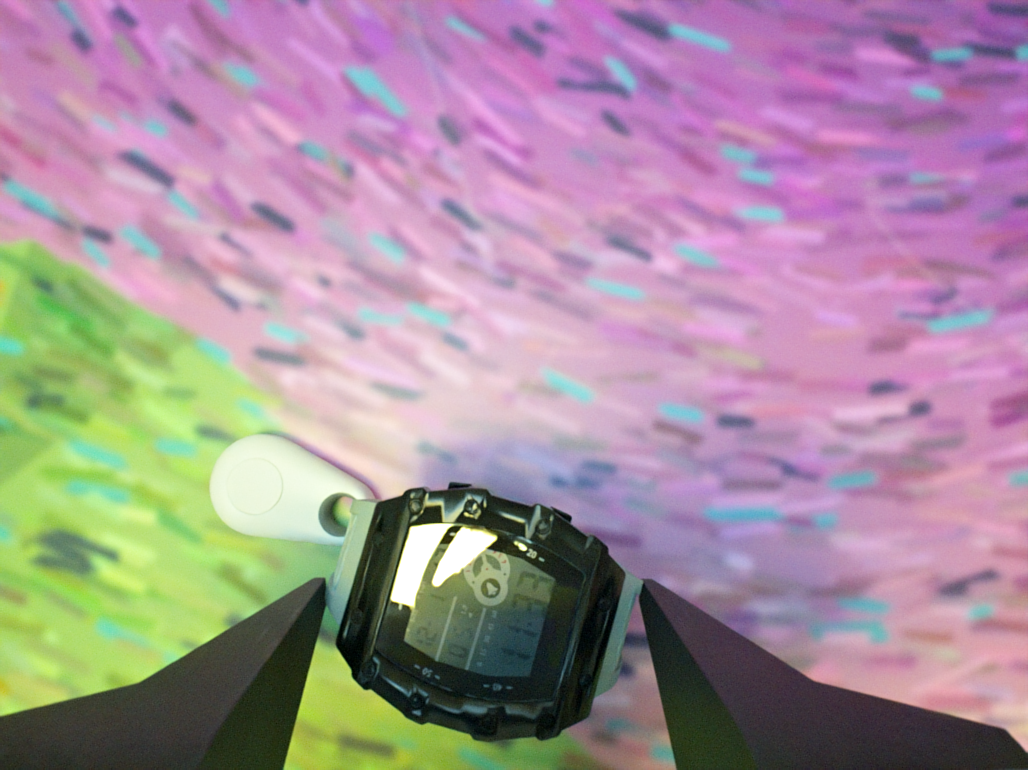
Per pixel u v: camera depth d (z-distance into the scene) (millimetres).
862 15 194
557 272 187
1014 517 182
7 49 192
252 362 185
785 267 188
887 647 179
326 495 170
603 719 177
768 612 180
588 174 190
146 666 177
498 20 194
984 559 181
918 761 77
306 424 183
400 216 188
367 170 189
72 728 79
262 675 95
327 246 187
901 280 188
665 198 189
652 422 184
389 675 111
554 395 184
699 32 194
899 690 178
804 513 182
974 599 180
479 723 110
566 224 188
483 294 187
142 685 89
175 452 182
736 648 103
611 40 193
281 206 188
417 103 191
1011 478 183
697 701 98
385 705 177
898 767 76
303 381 184
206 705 84
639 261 188
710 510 182
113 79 191
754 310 187
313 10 193
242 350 185
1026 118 192
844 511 182
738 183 190
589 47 193
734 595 180
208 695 87
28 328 185
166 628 178
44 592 179
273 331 185
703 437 184
